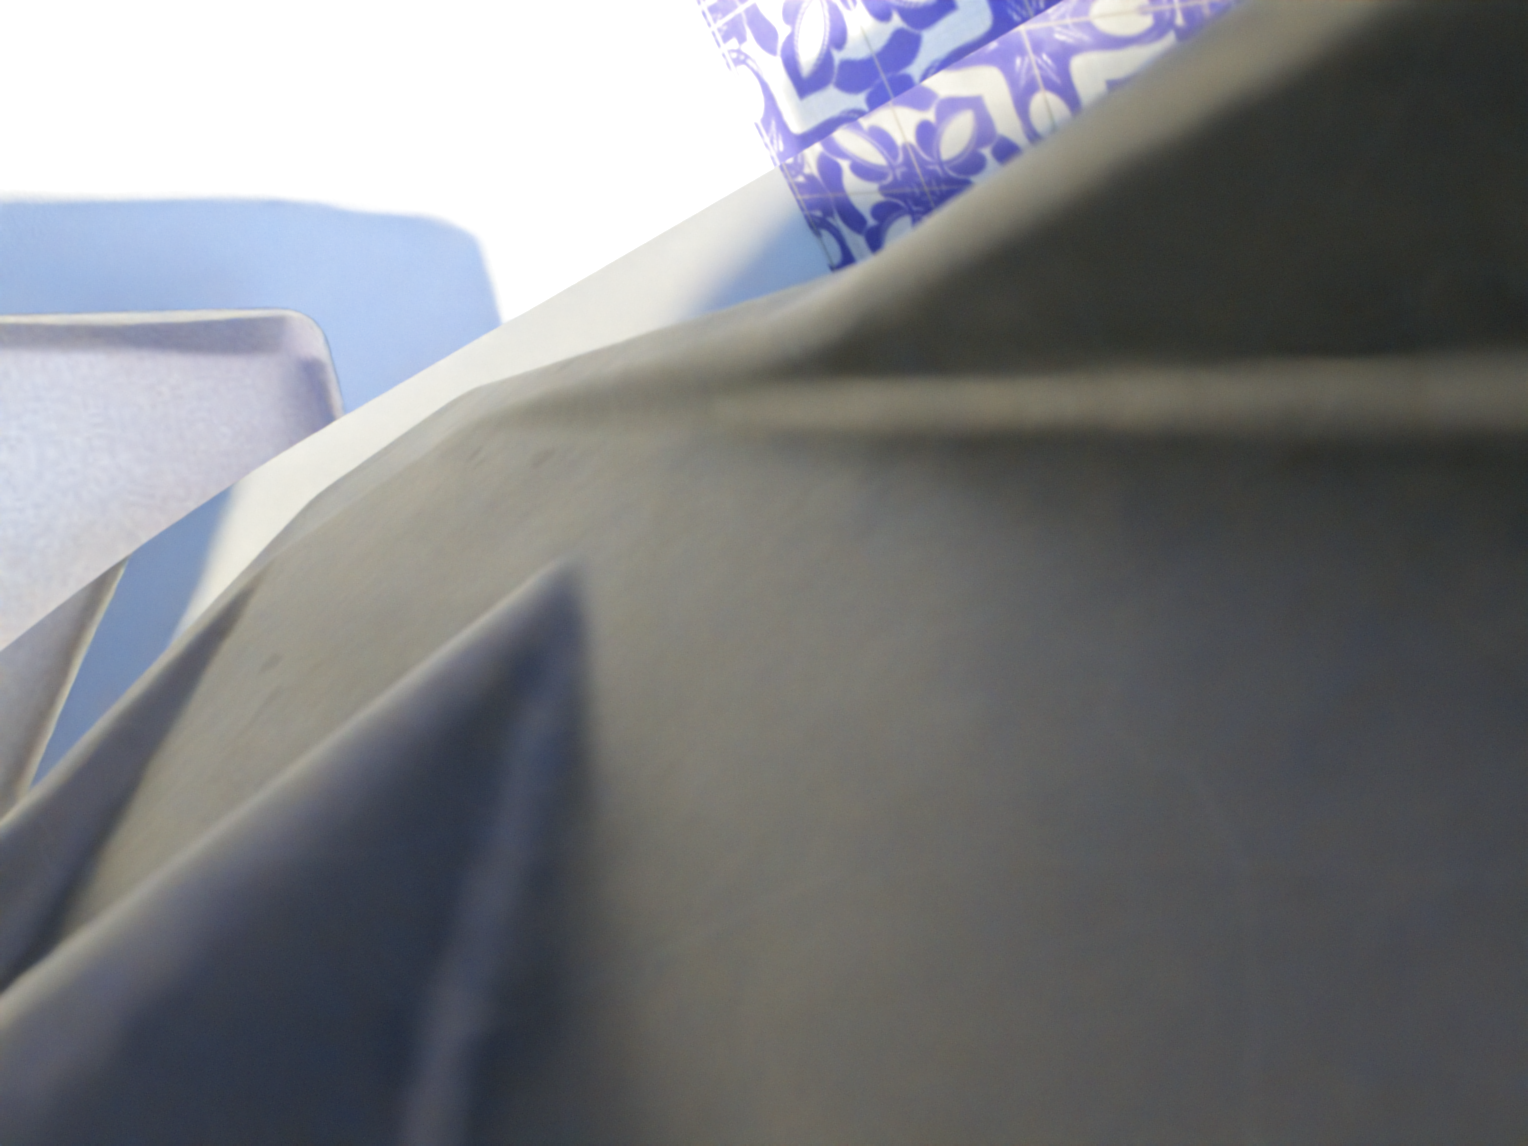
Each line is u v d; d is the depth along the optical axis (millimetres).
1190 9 84
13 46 182
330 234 208
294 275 203
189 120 196
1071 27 94
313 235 206
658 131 252
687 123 257
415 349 215
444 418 60
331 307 207
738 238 90
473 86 228
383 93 217
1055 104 81
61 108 185
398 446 63
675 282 88
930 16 231
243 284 198
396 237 215
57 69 186
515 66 233
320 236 207
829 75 250
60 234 183
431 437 58
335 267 208
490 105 229
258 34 205
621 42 249
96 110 188
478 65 229
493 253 226
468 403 59
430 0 224
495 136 229
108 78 190
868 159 91
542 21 238
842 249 78
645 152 249
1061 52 90
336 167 210
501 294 226
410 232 217
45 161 183
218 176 198
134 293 188
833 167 93
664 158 252
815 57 250
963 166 80
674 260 93
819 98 254
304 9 210
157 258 191
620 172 245
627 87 249
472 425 53
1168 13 86
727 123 263
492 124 229
